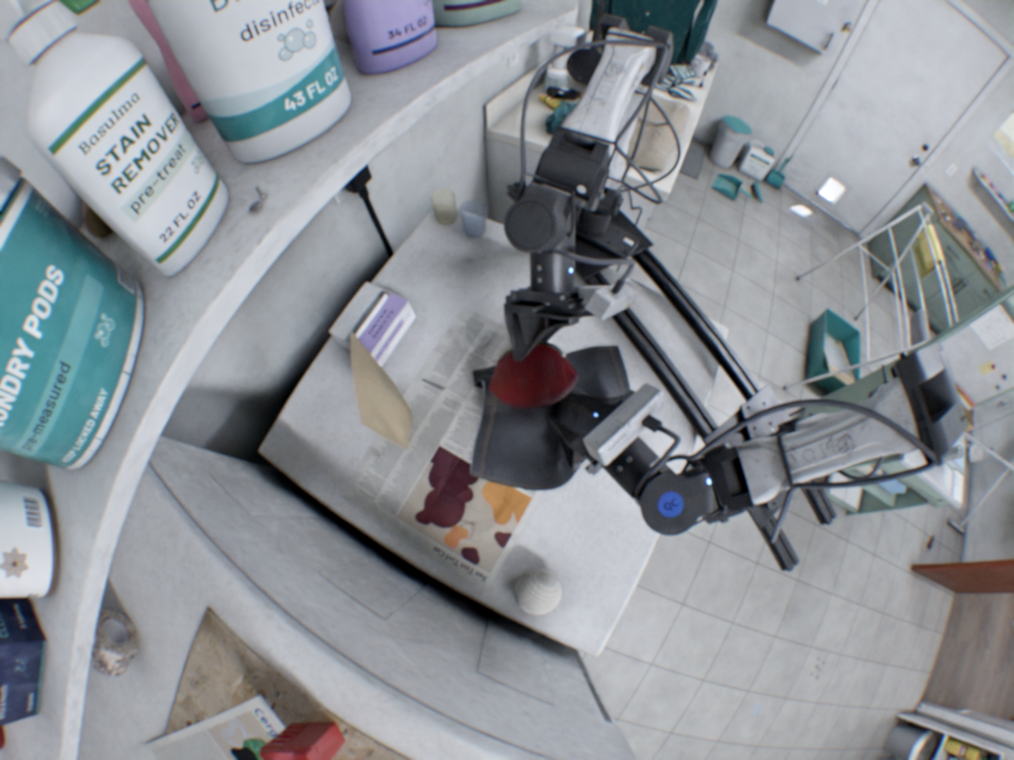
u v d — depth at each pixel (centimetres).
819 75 137.2
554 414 61.6
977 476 133.5
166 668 19.5
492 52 27.7
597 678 123.7
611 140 35.9
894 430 20.2
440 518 57.4
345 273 82.4
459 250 75.9
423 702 23.3
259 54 13.9
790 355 175.6
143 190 12.6
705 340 67.4
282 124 19.4
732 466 34.2
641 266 73.9
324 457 60.6
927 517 136.3
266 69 15.2
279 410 80.6
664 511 30.3
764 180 229.7
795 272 196.9
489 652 40.4
